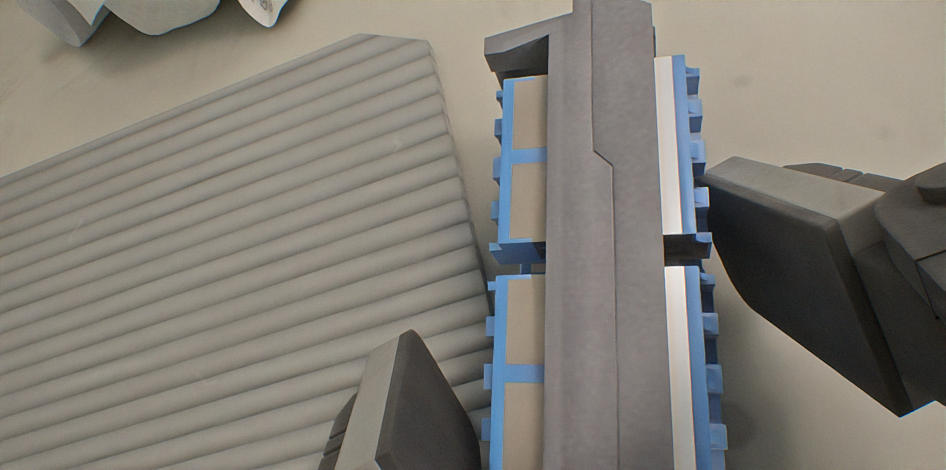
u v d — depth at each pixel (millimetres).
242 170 139
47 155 163
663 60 89
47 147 164
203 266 135
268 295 128
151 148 149
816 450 97
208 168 142
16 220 154
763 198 73
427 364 96
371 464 64
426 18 142
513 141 92
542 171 90
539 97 94
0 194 159
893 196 57
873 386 68
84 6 146
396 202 126
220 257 134
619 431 72
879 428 95
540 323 83
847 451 96
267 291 128
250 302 129
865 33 113
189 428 124
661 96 88
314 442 116
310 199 132
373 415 74
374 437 69
